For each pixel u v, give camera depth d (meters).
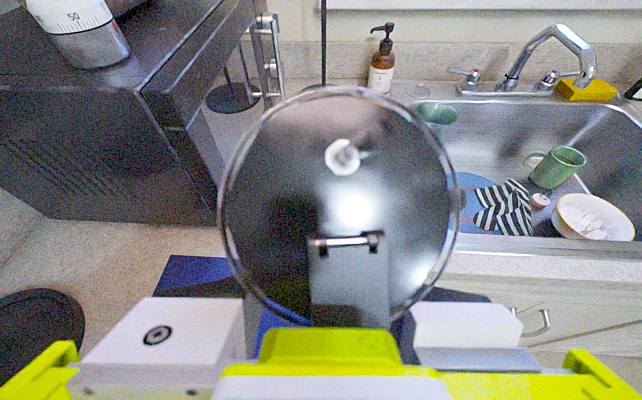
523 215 0.645
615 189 0.662
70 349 0.087
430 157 0.088
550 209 0.693
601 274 0.400
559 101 0.686
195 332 0.081
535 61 0.710
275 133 0.082
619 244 0.428
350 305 0.083
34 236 0.461
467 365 0.084
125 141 0.299
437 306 0.096
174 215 0.426
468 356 0.087
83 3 0.236
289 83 0.774
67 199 0.408
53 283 0.407
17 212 0.442
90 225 0.473
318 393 0.054
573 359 0.089
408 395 0.054
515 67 0.656
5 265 0.427
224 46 0.363
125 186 0.369
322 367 0.060
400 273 0.089
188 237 0.454
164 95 0.248
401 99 0.706
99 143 0.305
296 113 0.082
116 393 0.067
